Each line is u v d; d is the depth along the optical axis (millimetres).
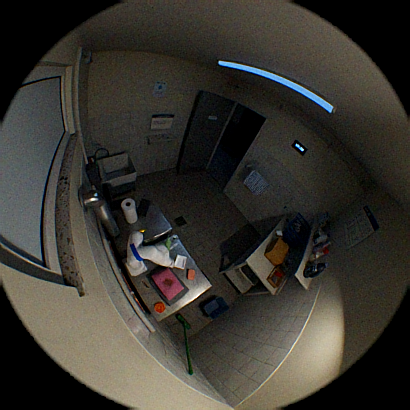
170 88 1578
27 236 100
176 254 1100
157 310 723
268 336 601
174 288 811
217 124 2460
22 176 100
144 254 578
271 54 331
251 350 536
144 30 243
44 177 230
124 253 990
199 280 1016
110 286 445
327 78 225
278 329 611
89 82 722
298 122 1448
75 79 276
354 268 483
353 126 402
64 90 244
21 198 96
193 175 3342
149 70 1122
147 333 433
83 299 185
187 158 2845
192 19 167
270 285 1227
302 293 824
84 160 797
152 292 826
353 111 270
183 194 2843
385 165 269
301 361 198
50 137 256
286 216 2134
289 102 1386
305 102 842
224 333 987
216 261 2155
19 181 87
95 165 872
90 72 614
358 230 713
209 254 2200
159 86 1445
